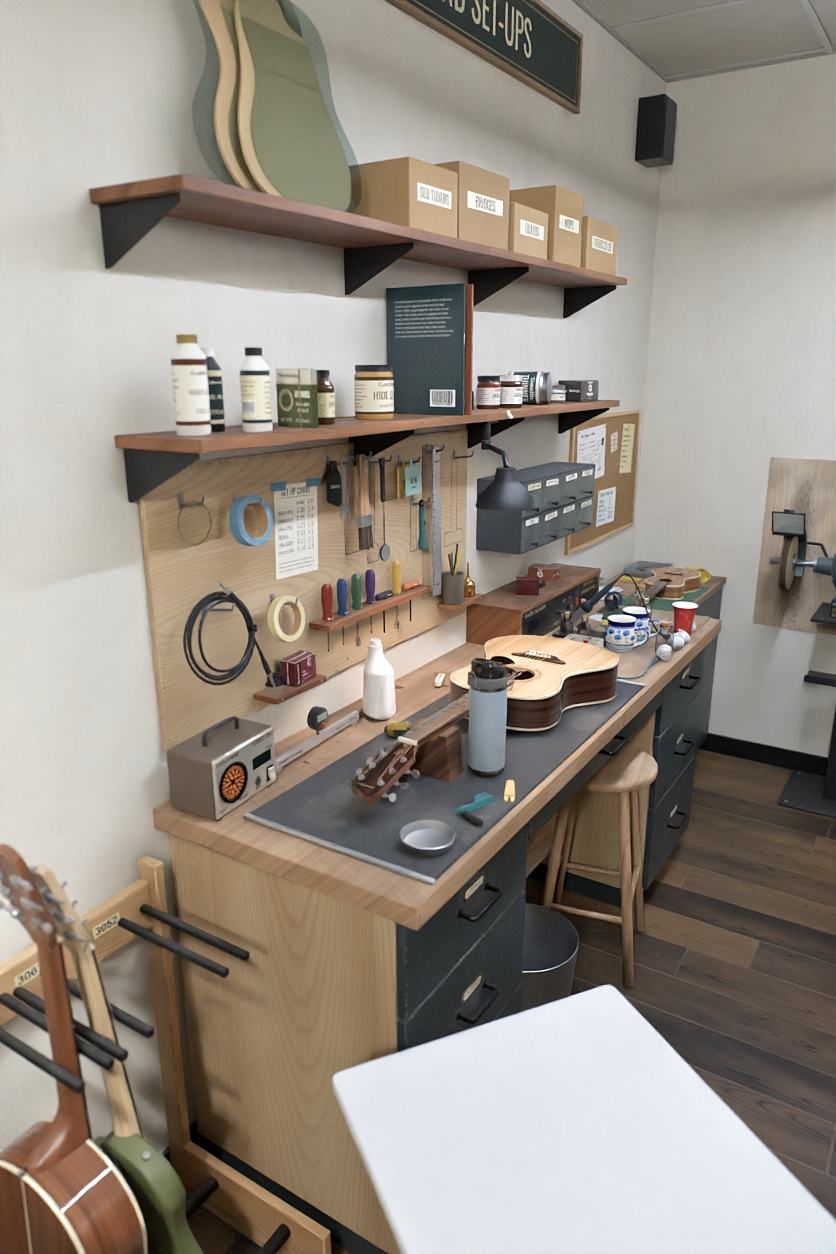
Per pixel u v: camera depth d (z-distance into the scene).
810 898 3.009
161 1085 1.908
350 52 1.923
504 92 2.502
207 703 1.828
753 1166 1.179
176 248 1.603
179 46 1.542
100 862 1.669
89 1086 1.731
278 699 1.916
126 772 1.690
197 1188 1.905
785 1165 2.005
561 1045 1.391
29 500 1.428
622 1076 1.330
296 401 1.726
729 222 3.571
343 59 1.907
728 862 3.229
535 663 2.227
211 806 1.685
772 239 3.502
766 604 3.856
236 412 1.794
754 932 2.829
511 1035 1.412
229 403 1.774
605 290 2.963
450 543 2.598
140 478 1.563
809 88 3.312
